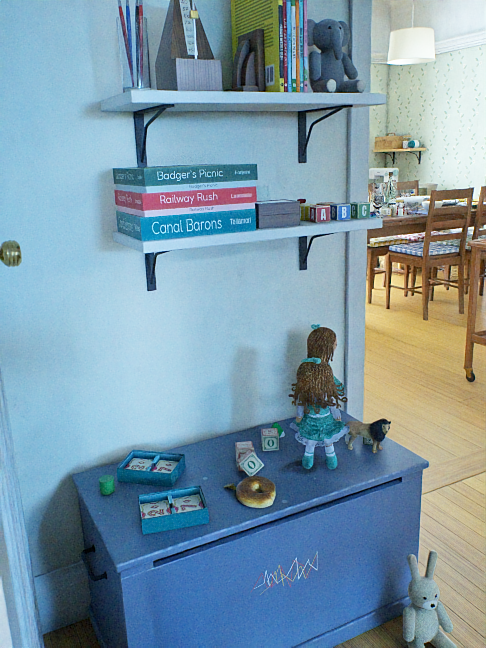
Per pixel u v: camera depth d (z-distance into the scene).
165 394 1.653
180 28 1.304
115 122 1.429
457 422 2.785
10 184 1.355
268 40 1.360
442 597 1.712
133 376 1.598
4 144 1.331
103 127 1.419
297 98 1.365
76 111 1.384
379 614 1.606
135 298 1.551
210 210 1.345
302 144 1.664
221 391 1.733
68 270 1.457
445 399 3.041
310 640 1.513
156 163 1.496
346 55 1.529
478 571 1.811
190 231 1.331
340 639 1.557
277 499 1.405
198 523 1.317
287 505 1.380
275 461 1.577
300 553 1.434
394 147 6.301
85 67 1.371
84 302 1.493
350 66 1.522
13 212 1.371
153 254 1.539
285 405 1.850
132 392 1.607
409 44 4.310
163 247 1.300
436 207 4.417
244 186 1.373
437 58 5.863
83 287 1.483
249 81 1.392
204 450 1.648
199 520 1.316
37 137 1.358
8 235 1.377
